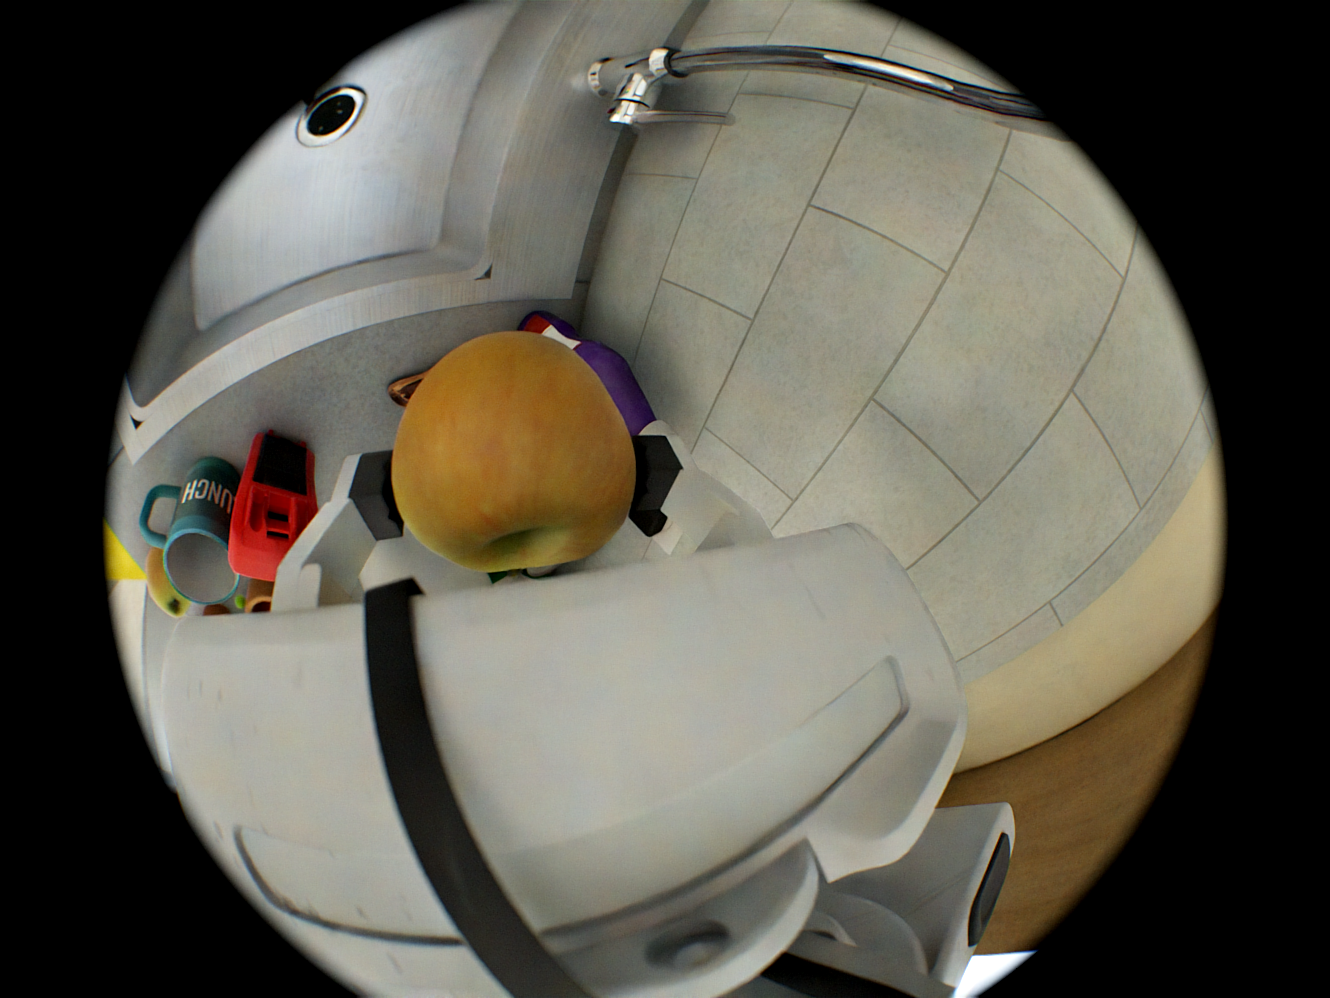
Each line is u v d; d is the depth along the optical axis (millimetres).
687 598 54
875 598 71
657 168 166
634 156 168
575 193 181
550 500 59
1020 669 136
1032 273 54
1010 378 98
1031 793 80
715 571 60
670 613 51
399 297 154
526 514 58
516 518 58
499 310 236
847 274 139
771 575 64
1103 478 62
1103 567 69
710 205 165
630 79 69
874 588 73
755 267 175
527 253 207
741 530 80
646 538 393
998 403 110
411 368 210
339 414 175
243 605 124
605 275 262
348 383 167
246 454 104
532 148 119
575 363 62
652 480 88
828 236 132
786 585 63
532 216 178
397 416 229
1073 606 92
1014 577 130
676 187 170
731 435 255
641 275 237
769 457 240
